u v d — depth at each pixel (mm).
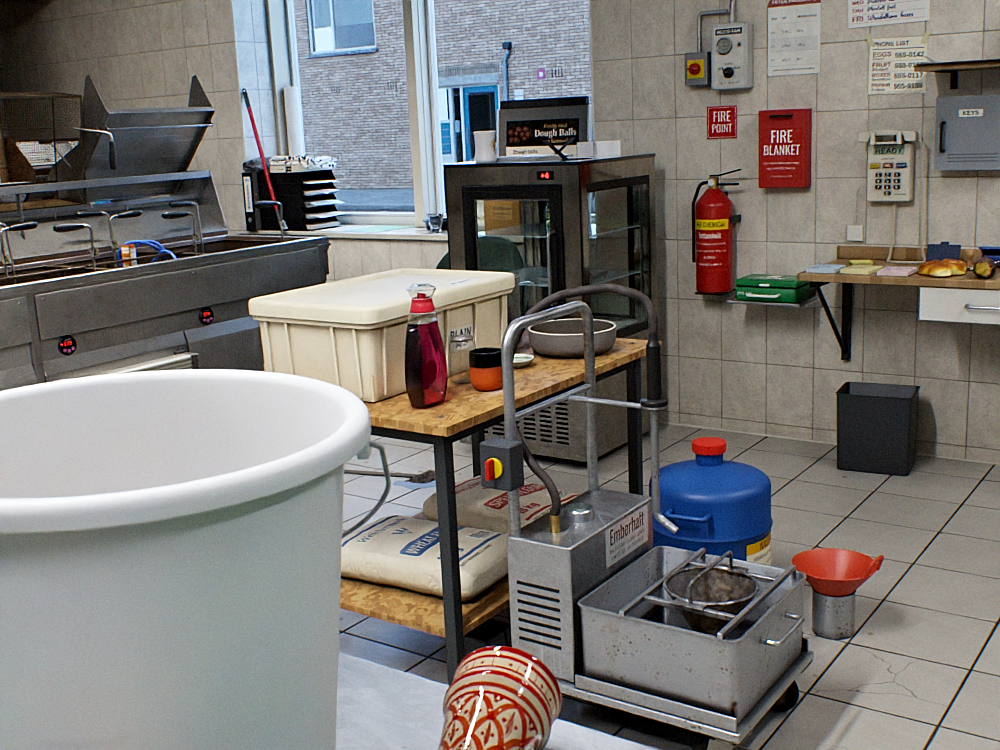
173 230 5010
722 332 4794
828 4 4267
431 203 5958
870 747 2422
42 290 3813
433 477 4460
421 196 5901
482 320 2948
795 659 2507
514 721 756
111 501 549
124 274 4073
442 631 2590
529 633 2501
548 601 2452
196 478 827
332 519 676
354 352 2627
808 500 3964
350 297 2804
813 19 4307
